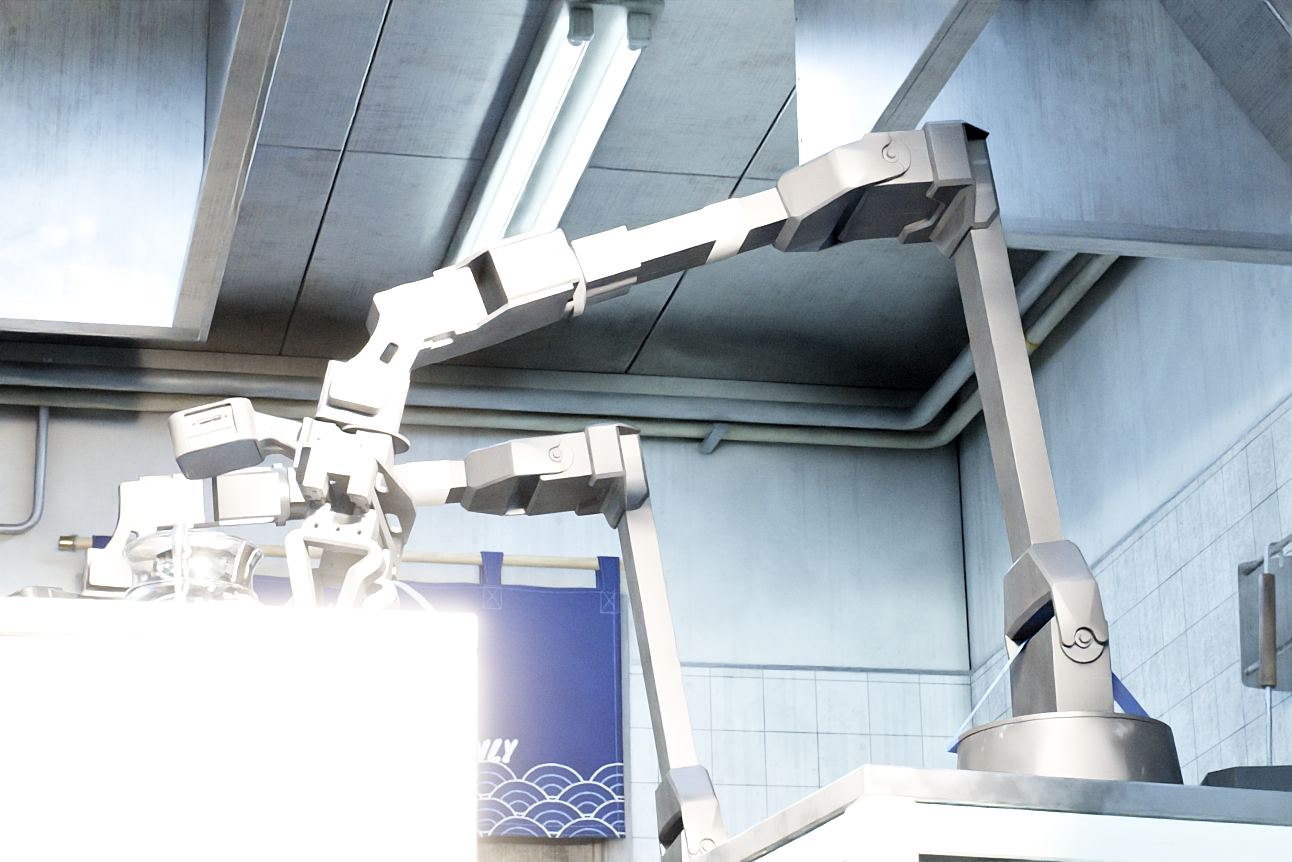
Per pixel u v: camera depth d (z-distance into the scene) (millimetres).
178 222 4503
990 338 1950
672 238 1931
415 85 5053
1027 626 1924
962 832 1576
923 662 6192
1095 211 4279
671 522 6179
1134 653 5353
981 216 1973
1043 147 4297
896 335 6123
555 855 5943
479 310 1886
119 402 5942
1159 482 5301
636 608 2449
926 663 6193
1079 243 4233
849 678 6141
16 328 4391
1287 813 1648
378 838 1606
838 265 5792
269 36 3603
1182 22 4407
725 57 4996
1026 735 1825
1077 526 5674
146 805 1586
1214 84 4397
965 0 3576
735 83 5083
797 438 6237
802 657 6138
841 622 6183
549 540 6107
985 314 1956
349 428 1855
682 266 1960
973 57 4324
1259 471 4889
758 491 6245
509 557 6009
